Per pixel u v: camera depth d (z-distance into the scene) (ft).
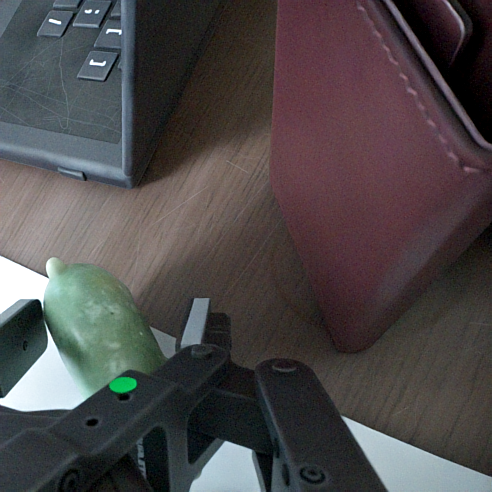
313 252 0.491
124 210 0.683
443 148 0.215
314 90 0.350
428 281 0.323
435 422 0.471
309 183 0.432
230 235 0.613
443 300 0.503
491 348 0.475
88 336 0.449
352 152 0.314
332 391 0.513
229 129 0.665
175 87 0.642
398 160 0.256
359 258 0.360
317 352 0.531
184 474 0.306
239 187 0.630
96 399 0.263
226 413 0.321
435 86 0.213
